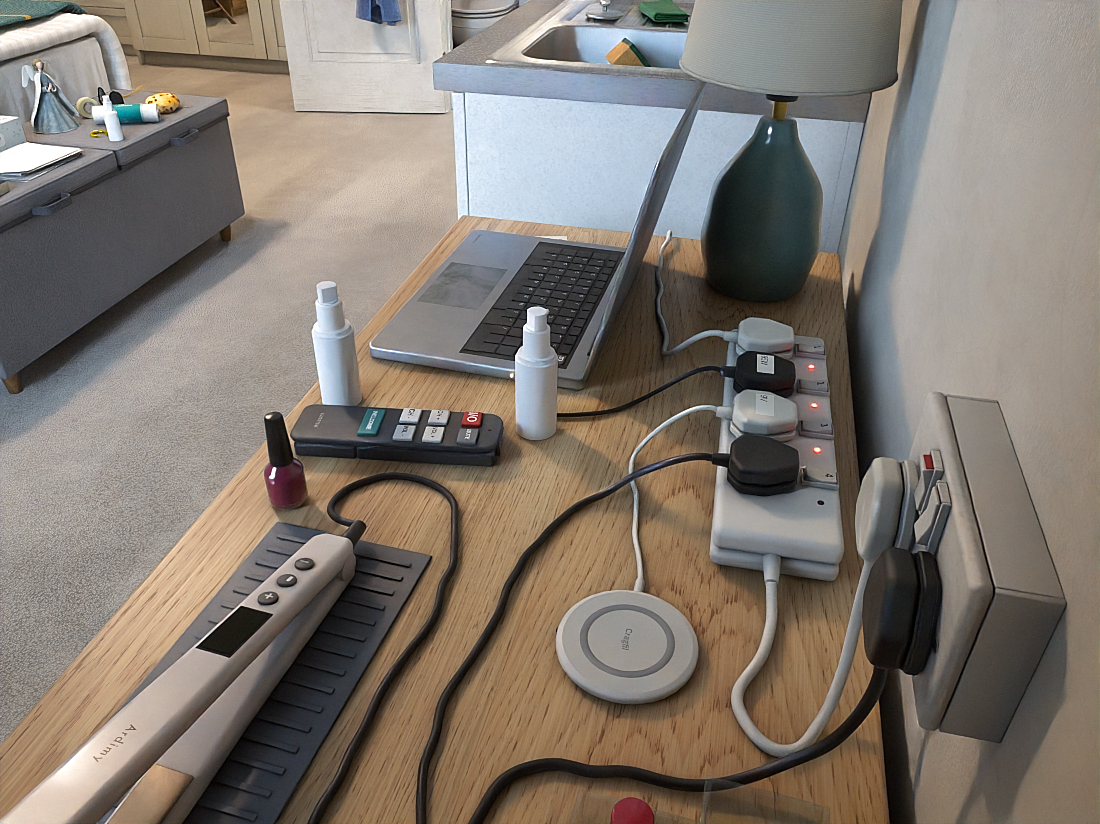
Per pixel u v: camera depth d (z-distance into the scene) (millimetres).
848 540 647
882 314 820
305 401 791
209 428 2051
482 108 1274
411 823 460
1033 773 336
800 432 693
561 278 980
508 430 758
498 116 1275
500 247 1048
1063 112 409
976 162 555
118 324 2464
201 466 1931
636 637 555
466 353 839
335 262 2828
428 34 4058
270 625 505
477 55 1289
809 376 770
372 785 478
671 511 672
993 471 394
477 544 638
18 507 1808
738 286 957
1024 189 450
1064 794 308
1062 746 315
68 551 1703
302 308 2559
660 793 476
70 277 2222
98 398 2150
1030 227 432
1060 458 354
